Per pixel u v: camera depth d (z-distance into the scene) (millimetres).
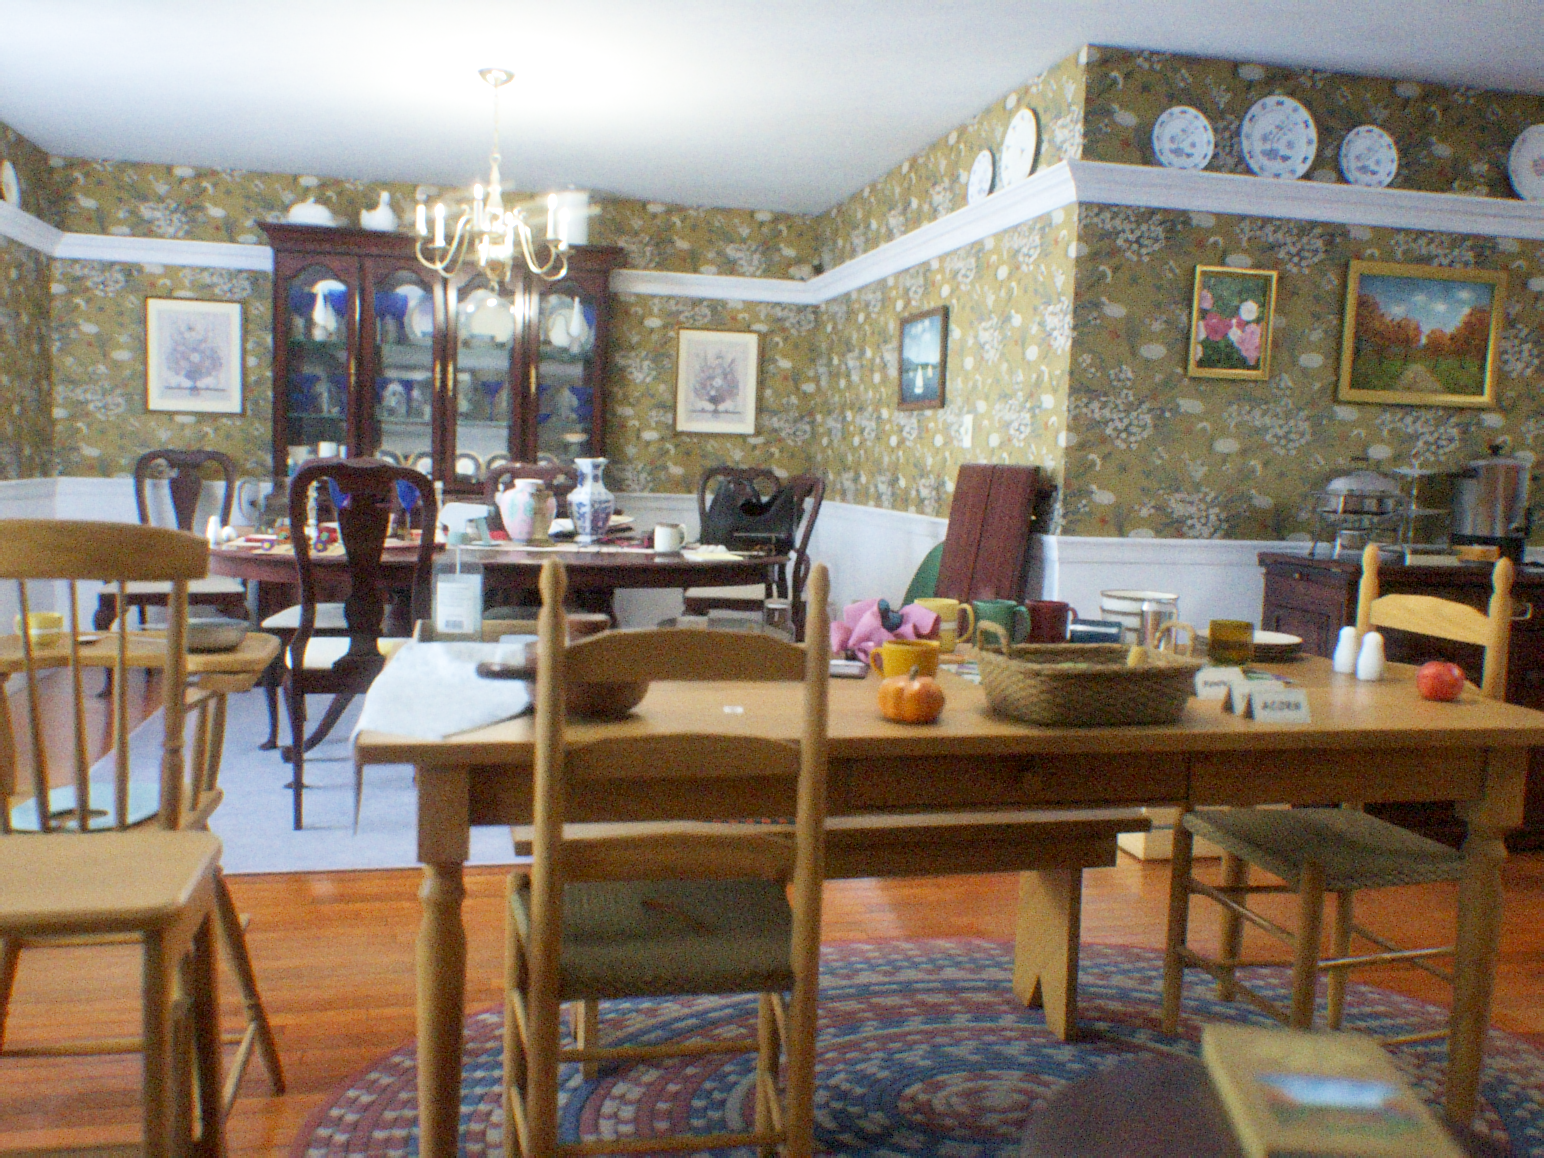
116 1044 2170
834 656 2442
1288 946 3129
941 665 2355
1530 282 4337
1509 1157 968
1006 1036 2569
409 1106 2217
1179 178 3953
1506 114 4256
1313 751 1983
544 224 6526
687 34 3965
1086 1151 955
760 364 6834
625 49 4135
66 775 4291
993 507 4297
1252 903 3432
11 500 5571
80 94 4922
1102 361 4029
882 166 5660
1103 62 3936
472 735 1670
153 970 1350
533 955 1632
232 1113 2186
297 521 3716
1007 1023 2629
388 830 3781
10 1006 2561
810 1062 1708
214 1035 1621
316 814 3917
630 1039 2499
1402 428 4284
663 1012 2624
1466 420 4334
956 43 3961
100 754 4587
